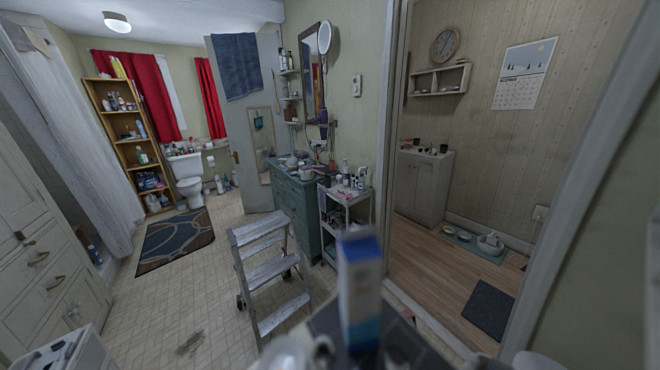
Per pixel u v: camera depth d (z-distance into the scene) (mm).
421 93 2307
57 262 1441
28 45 1970
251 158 2779
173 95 3399
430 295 1659
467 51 1985
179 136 3511
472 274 1816
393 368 412
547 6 1571
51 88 2133
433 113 2361
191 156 3439
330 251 1977
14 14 2190
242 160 2780
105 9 2107
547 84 1640
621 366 775
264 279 1206
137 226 3051
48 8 2112
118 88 2953
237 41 2310
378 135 1387
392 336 488
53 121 1837
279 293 1780
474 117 2049
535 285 885
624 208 681
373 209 1631
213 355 1411
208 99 3591
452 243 2171
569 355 872
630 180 662
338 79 1631
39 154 2452
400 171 2535
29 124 1760
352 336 444
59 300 1382
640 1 1324
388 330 500
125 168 2989
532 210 1869
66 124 2108
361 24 1325
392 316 528
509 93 1811
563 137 1636
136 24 2465
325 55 1674
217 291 1867
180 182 3261
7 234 1199
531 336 955
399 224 2531
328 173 1820
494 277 1781
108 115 2960
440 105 2281
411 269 1899
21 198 1346
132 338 1589
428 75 2313
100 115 2741
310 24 1783
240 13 1902
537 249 860
